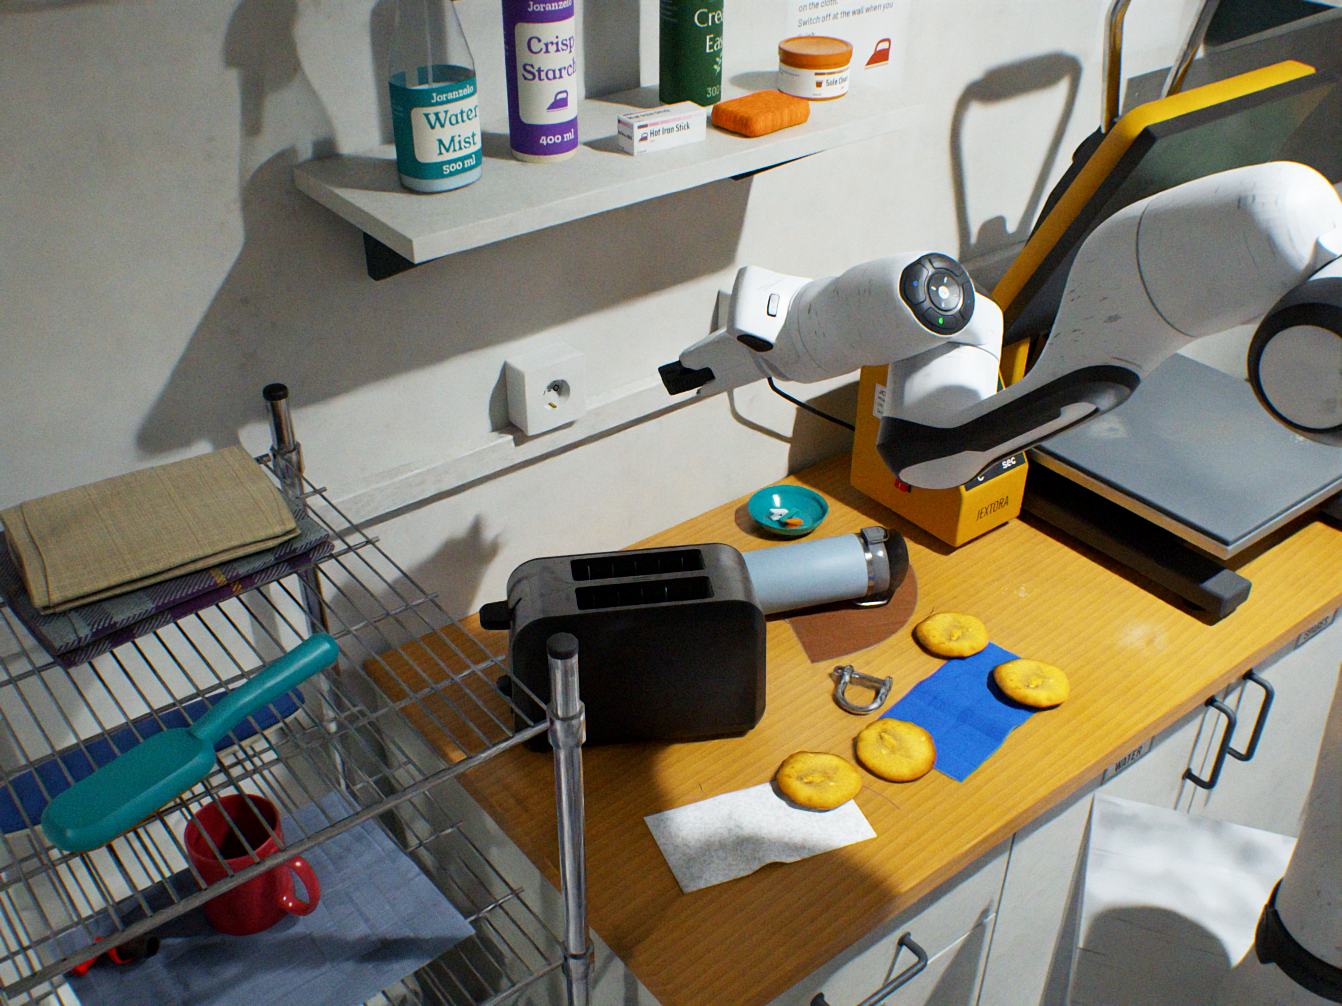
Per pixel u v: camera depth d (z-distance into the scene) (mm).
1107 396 1027
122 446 1308
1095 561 1788
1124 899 1310
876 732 1493
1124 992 1222
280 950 1193
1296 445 1791
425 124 1176
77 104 1142
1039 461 1801
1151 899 1310
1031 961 1741
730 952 1268
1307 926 1081
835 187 1760
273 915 1208
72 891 1515
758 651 1441
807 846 1375
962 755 1484
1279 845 1367
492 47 1359
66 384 1246
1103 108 1668
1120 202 1601
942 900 1476
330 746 1585
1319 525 1860
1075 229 1625
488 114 1391
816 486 1937
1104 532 1758
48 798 961
